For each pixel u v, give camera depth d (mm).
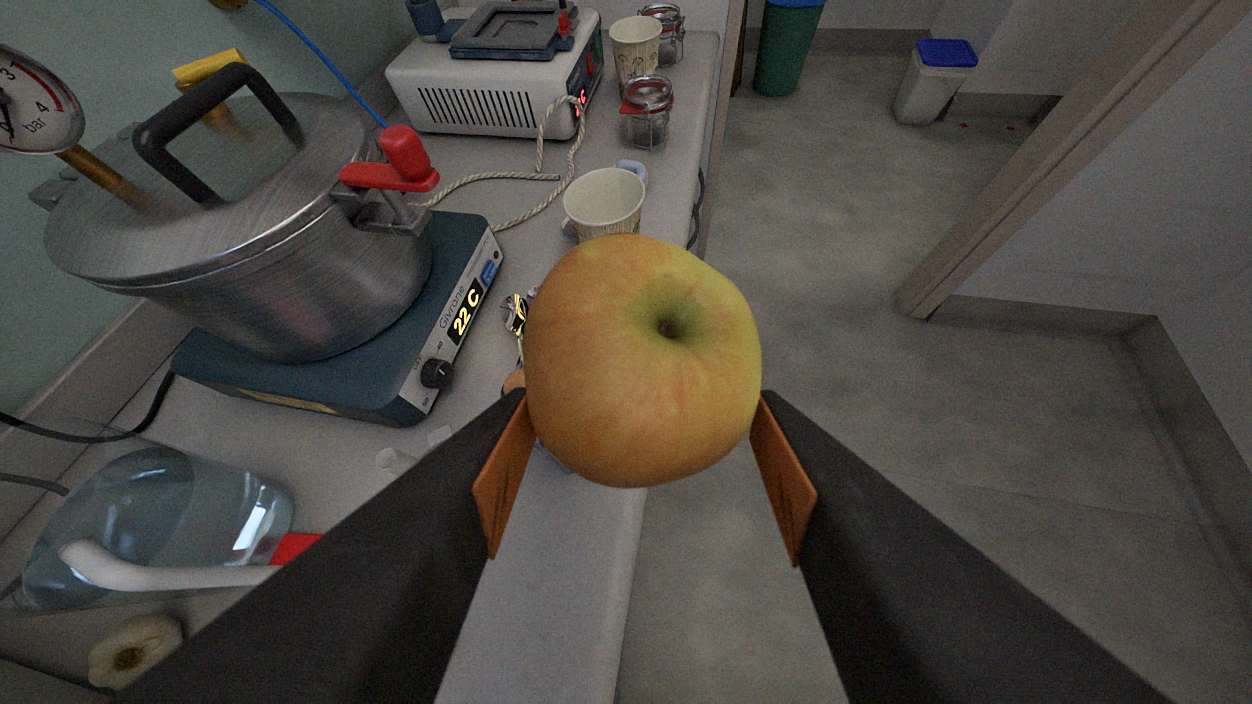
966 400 1279
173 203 257
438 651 62
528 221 556
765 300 1537
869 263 1601
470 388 423
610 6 832
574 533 342
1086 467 1153
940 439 1220
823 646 977
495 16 651
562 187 581
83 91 389
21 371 375
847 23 2368
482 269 457
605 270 88
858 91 2265
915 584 54
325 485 378
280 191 266
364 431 405
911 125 2066
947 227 1677
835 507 68
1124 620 967
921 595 53
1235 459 1027
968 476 1160
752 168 1963
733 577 1065
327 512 365
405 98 626
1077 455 1171
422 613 58
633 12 833
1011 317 1372
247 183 265
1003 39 1761
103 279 244
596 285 86
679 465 85
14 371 371
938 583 54
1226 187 898
